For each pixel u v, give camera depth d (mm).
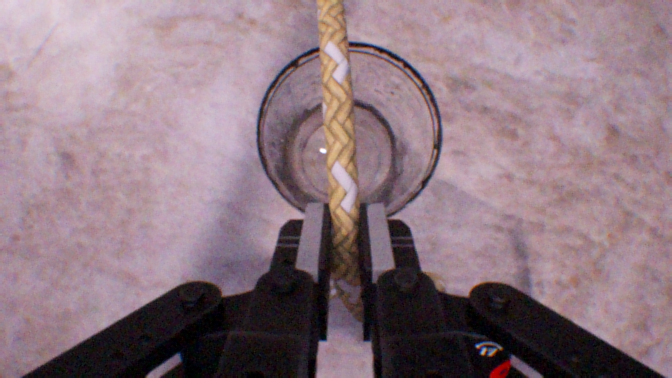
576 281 309
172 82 307
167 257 303
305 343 71
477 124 311
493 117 311
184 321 76
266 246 305
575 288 309
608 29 316
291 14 310
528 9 315
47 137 304
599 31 316
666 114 315
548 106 313
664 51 317
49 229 302
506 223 309
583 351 66
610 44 316
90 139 305
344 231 120
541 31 314
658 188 313
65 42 306
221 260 304
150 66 307
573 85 314
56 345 299
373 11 312
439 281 225
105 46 307
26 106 304
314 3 311
